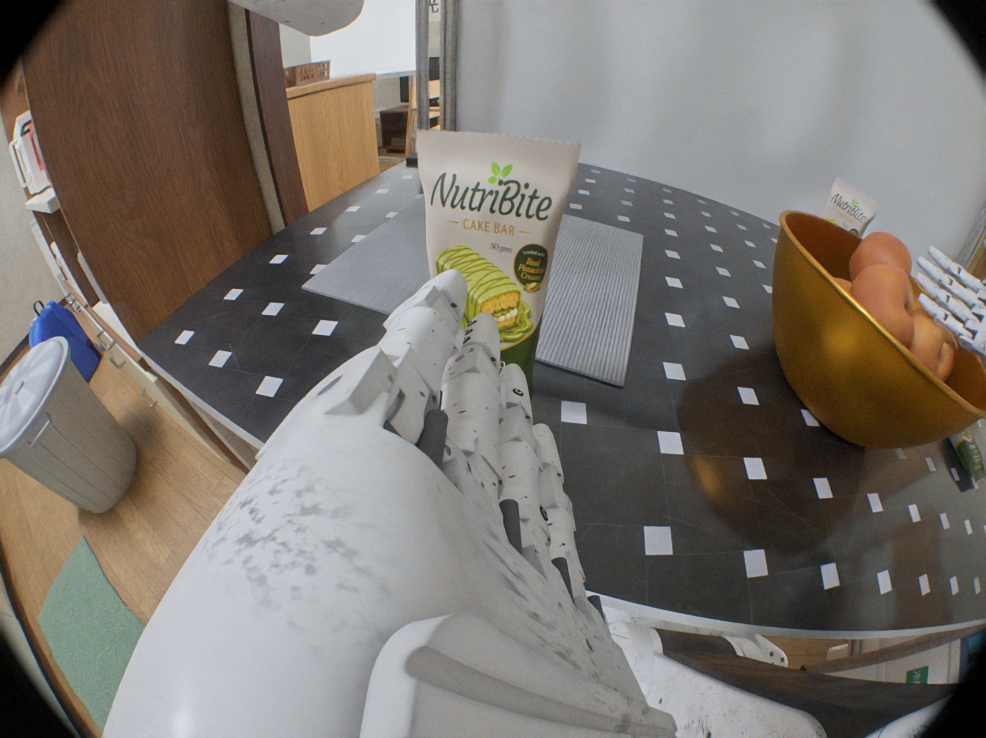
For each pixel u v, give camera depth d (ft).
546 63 2.008
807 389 0.833
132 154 1.189
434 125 9.619
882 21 0.706
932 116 0.882
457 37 2.030
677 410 0.912
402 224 1.539
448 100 2.343
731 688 0.523
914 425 0.508
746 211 2.170
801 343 0.793
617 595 0.592
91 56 0.612
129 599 1.800
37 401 1.423
